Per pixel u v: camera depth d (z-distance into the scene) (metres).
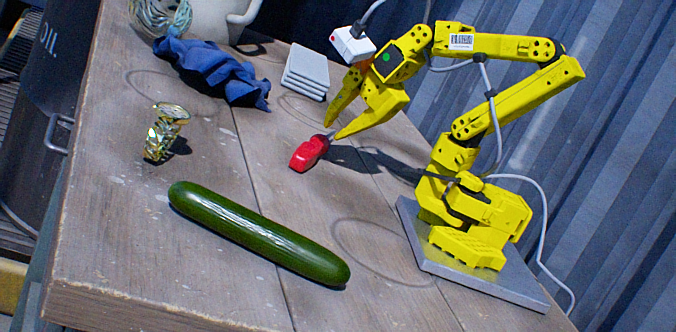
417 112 1.479
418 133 1.270
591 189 0.946
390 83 0.838
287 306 0.597
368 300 0.659
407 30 1.609
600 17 1.049
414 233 0.812
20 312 1.481
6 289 1.661
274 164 0.850
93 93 0.798
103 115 0.758
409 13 1.608
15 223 1.731
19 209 1.730
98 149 0.685
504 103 0.761
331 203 0.821
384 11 1.775
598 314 0.906
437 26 0.799
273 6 1.658
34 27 3.036
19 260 1.671
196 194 0.629
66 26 1.602
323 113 1.121
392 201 0.914
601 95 1.023
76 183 0.611
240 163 0.807
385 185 0.956
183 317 0.525
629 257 0.889
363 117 0.869
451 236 0.798
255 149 0.865
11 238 1.686
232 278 0.590
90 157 0.663
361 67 0.839
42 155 1.675
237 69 0.945
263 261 0.637
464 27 0.803
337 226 0.773
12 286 1.662
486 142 1.251
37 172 1.688
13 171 1.733
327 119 0.897
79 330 0.545
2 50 2.741
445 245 0.798
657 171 0.888
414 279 0.740
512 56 0.756
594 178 0.945
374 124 0.865
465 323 0.703
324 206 0.805
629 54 0.993
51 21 1.643
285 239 0.629
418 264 0.777
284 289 0.616
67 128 1.630
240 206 0.637
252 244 0.630
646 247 0.869
